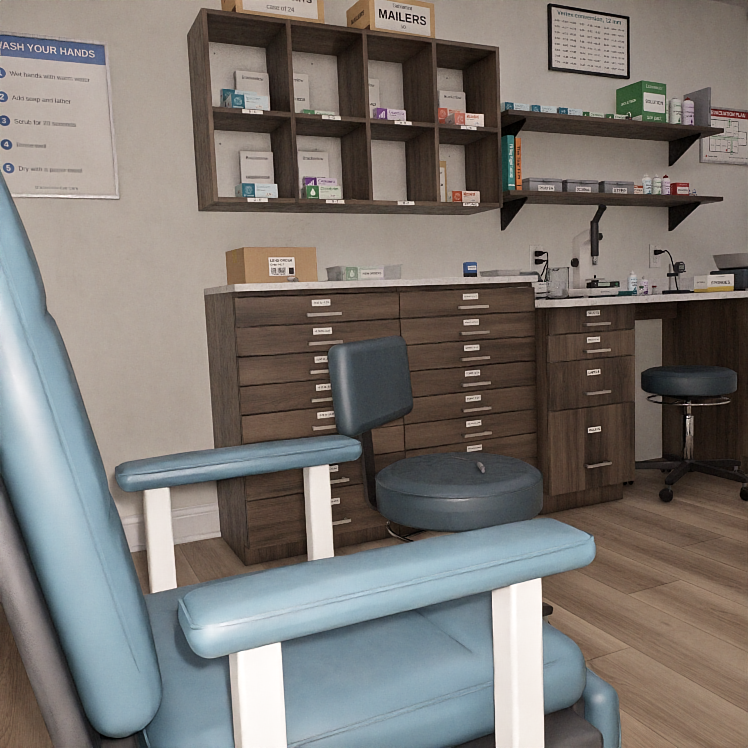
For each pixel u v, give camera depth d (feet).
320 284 8.160
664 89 11.419
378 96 9.853
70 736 2.070
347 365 5.344
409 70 9.952
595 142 11.723
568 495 10.003
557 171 11.447
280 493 8.222
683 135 11.930
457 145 10.605
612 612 6.767
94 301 8.694
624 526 9.216
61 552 2.038
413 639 2.890
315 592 2.009
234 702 2.059
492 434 9.401
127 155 8.723
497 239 11.068
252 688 1.996
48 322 2.135
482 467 5.464
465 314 9.083
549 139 11.333
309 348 8.234
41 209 8.373
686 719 5.042
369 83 9.777
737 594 7.047
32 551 2.053
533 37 11.058
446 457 6.008
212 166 8.288
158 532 3.796
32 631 2.005
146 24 8.698
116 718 2.139
